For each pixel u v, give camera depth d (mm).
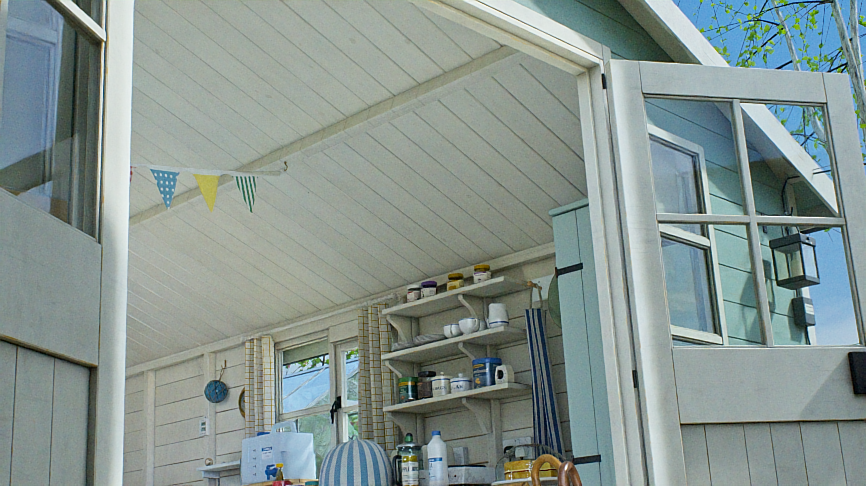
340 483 4231
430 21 3503
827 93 3187
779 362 2905
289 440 4949
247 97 4032
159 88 4096
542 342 4272
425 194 4322
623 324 2888
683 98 3074
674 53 3398
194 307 5602
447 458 4355
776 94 3144
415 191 4319
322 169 4324
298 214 4641
